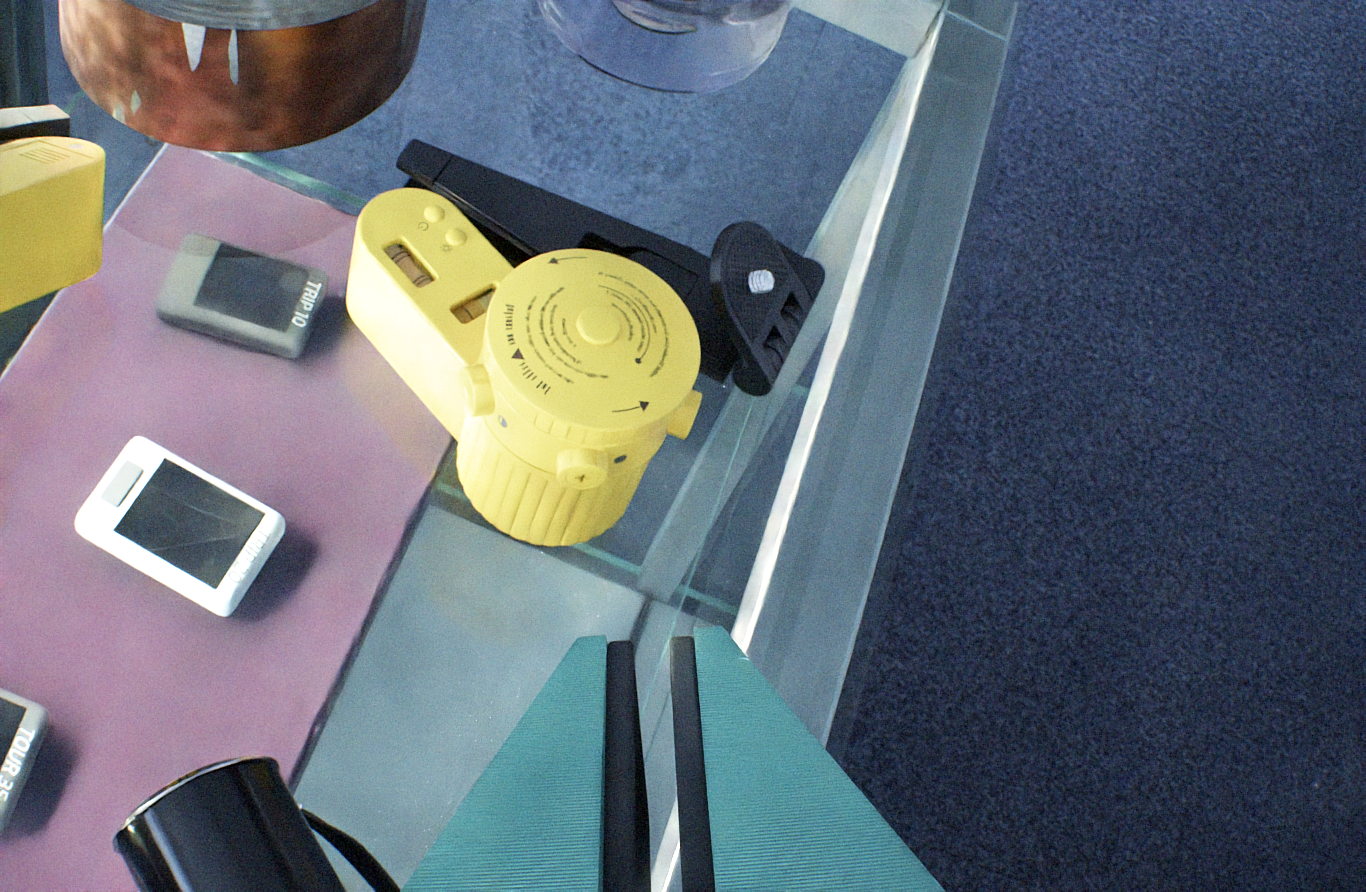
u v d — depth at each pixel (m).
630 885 0.090
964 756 1.522
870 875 0.086
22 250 0.353
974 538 1.668
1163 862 1.517
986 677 1.578
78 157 0.372
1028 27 2.189
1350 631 1.753
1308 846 1.574
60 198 0.360
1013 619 1.626
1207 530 1.770
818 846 0.089
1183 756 1.592
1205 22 2.345
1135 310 1.931
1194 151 2.148
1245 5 2.414
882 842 0.089
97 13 0.399
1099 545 1.712
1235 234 2.075
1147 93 2.189
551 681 0.112
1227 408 1.887
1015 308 1.870
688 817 0.097
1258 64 2.328
